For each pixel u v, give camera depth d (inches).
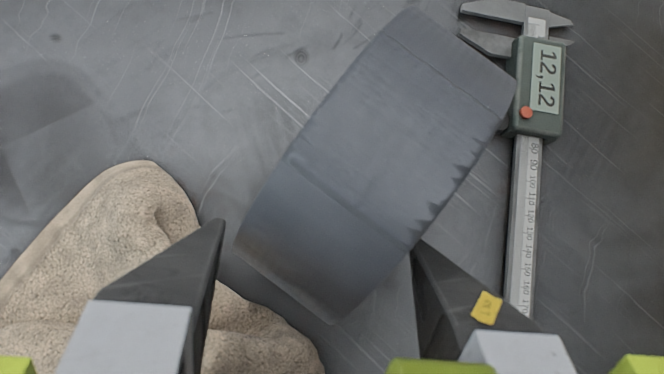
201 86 10.53
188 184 10.09
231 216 10.06
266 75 10.75
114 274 8.72
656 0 12.34
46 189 9.75
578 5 12.04
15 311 9.00
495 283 10.41
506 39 11.28
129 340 3.90
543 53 10.85
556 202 10.94
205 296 5.18
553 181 11.03
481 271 10.43
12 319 8.96
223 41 10.80
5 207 9.59
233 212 10.08
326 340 9.78
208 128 10.37
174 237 9.10
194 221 9.39
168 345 3.92
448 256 10.41
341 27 11.19
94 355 3.75
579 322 10.45
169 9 10.80
